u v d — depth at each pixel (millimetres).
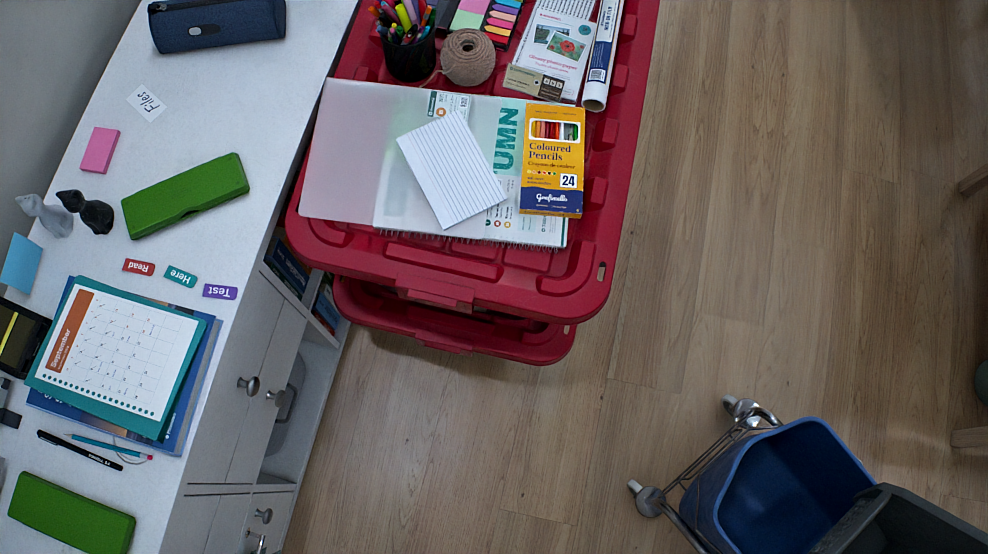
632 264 1812
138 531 902
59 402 916
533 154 1033
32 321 947
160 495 917
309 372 1681
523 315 1009
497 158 1051
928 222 1871
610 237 1019
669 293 1792
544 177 1023
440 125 1025
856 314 1789
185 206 1012
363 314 1361
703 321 1774
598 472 1663
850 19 2061
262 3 1047
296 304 1280
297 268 1296
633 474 1663
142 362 922
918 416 1714
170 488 920
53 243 1015
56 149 1120
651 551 1612
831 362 1751
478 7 1124
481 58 1041
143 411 897
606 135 1057
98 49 1165
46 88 1052
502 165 1048
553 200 1013
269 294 1121
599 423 1696
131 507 911
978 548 974
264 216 1035
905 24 2068
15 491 885
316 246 1005
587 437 1686
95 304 949
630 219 1846
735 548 1231
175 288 1001
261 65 1109
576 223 1043
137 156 1059
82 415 913
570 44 1117
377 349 1734
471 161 1016
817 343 1764
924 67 2023
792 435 1439
